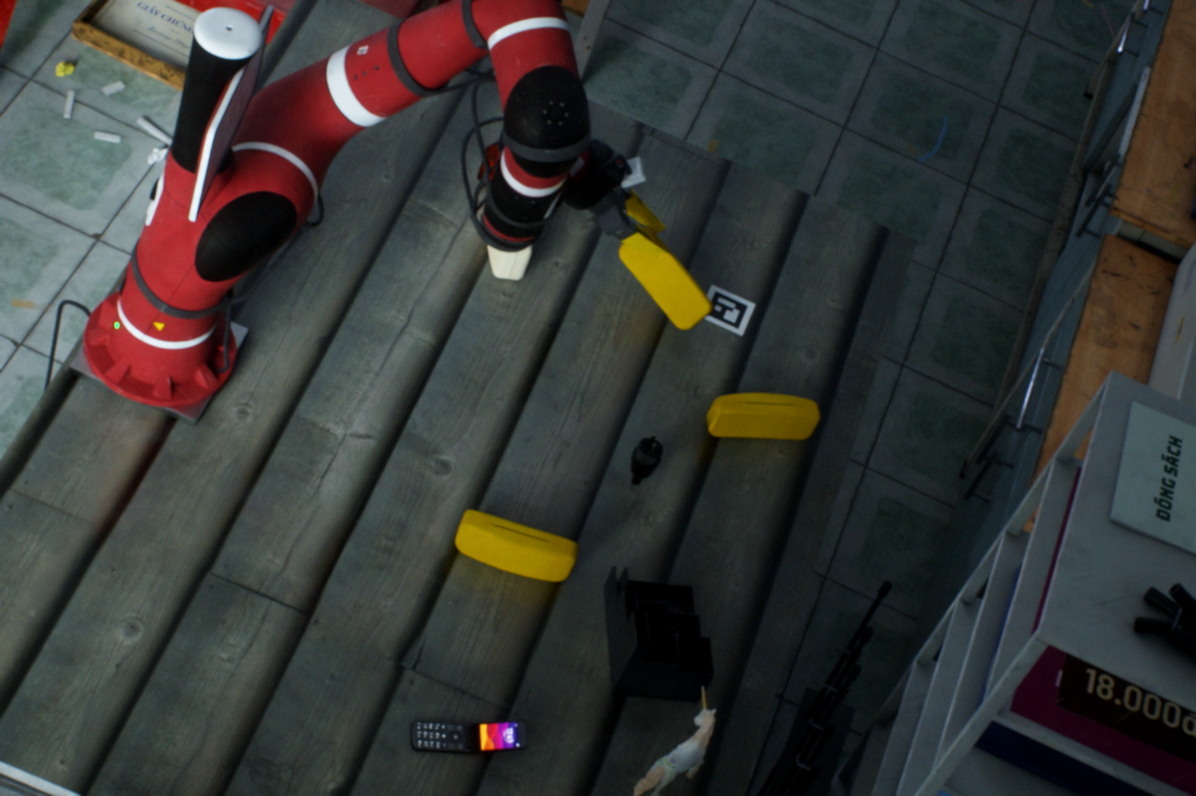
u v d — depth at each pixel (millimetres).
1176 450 2986
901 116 5442
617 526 3441
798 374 3721
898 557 4634
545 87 2992
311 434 3393
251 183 3123
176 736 3041
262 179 3127
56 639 3080
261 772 3042
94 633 3100
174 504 3257
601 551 3405
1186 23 4614
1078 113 5621
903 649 4499
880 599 3406
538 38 3012
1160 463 2964
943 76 5571
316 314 3532
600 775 3176
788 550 3499
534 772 3151
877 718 3646
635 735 3229
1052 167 5476
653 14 5427
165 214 3144
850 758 3733
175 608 3156
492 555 3315
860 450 4779
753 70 5401
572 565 3319
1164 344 4032
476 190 3312
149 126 4784
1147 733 2917
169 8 5002
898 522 4690
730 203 3916
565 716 3218
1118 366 4034
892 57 5563
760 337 3748
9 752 2964
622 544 3423
